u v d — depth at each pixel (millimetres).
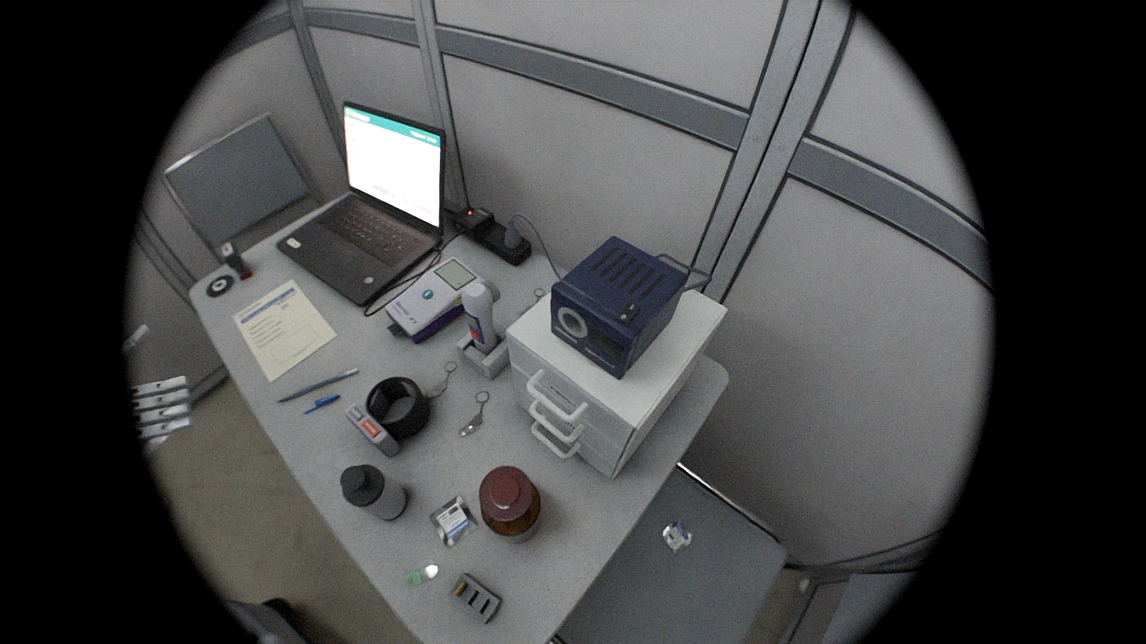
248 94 979
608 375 414
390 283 745
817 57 341
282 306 715
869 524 715
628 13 444
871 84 325
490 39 603
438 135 690
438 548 476
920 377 471
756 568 695
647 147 556
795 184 447
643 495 523
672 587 679
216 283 748
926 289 405
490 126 753
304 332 678
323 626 952
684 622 642
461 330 689
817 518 828
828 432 653
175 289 1088
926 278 398
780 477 832
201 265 1130
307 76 1087
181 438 1261
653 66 470
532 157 731
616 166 615
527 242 787
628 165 598
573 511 509
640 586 681
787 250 508
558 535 490
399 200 829
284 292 737
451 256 806
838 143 385
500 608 437
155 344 1102
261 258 800
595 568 467
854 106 351
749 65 396
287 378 621
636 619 647
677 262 575
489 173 856
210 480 1179
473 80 699
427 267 755
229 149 979
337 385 616
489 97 702
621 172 616
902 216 377
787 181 452
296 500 1167
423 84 805
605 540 487
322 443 555
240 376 619
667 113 495
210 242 1025
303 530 1112
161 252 991
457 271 705
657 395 401
